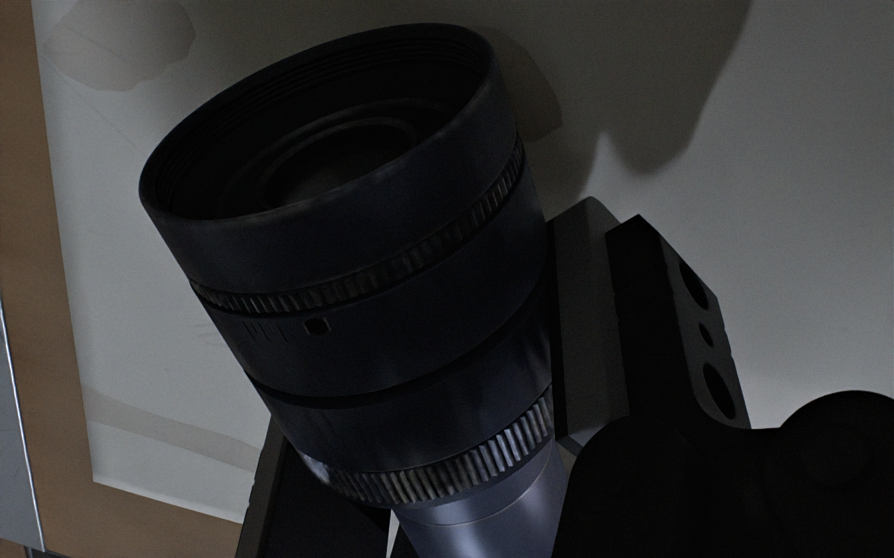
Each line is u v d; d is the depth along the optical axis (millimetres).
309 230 76
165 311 153
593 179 120
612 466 71
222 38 118
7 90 131
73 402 175
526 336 94
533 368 97
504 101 88
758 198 116
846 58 102
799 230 117
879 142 108
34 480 197
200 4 115
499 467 101
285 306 83
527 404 98
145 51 122
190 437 174
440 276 83
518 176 91
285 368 89
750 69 106
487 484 102
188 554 202
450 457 97
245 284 82
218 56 120
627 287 94
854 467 55
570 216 102
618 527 68
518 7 107
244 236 77
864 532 54
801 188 114
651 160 116
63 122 132
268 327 85
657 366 83
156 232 142
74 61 125
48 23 122
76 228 145
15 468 194
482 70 88
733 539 66
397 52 107
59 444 185
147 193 89
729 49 105
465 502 113
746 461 69
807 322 126
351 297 82
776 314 126
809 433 61
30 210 145
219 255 80
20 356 170
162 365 162
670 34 105
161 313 153
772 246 119
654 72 108
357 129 104
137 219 141
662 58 107
